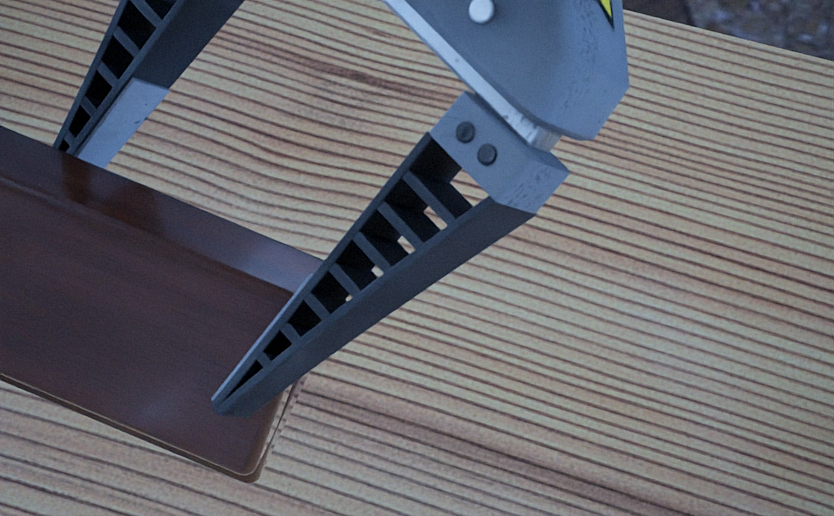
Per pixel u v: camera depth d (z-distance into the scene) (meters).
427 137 0.509
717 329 0.877
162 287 0.541
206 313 0.541
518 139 0.505
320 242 0.908
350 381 0.878
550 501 0.849
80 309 0.549
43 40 0.964
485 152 0.501
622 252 0.896
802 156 0.910
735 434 0.856
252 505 0.857
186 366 0.550
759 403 0.861
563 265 0.895
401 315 0.890
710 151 0.914
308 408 0.874
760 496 0.844
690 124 0.921
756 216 0.899
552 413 0.866
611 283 0.890
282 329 0.524
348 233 0.517
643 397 0.866
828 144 0.912
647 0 0.954
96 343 0.553
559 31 0.490
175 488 0.863
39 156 0.547
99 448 0.873
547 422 0.864
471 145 0.504
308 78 0.945
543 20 0.491
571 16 0.492
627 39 0.942
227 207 0.919
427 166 0.516
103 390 0.560
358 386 0.877
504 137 0.500
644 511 0.844
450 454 0.861
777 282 0.885
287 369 0.528
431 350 0.882
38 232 0.541
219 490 0.861
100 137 0.558
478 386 0.873
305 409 0.874
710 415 0.861
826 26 0.941
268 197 0.920
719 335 0.876
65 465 0.871
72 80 0.953
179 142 0.935
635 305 0.885
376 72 0.944
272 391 0.535
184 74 0.951
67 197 0.538
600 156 0.917
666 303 0.884
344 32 0.954
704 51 0.937
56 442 0.876
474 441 0.863
